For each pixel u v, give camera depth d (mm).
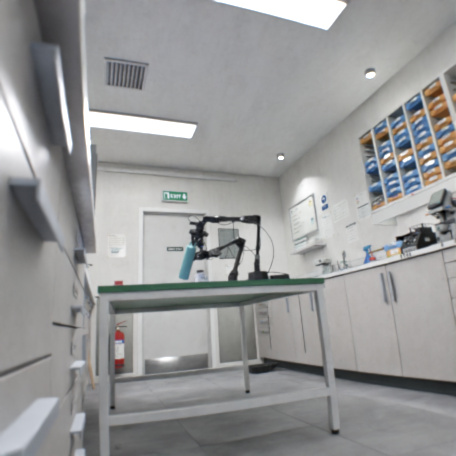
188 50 2841
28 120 334
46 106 406
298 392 1629
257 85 3332
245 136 4224
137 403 2678
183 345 4368
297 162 4974
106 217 4426
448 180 2431
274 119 3915
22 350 331
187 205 4848
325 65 3125
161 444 1659
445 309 2078
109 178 4579
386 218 2990
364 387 2638
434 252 2196
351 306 2908
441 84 2477
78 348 1106
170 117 3737
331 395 1671
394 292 2477
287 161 4979
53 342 549
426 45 2911
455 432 1476
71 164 663
